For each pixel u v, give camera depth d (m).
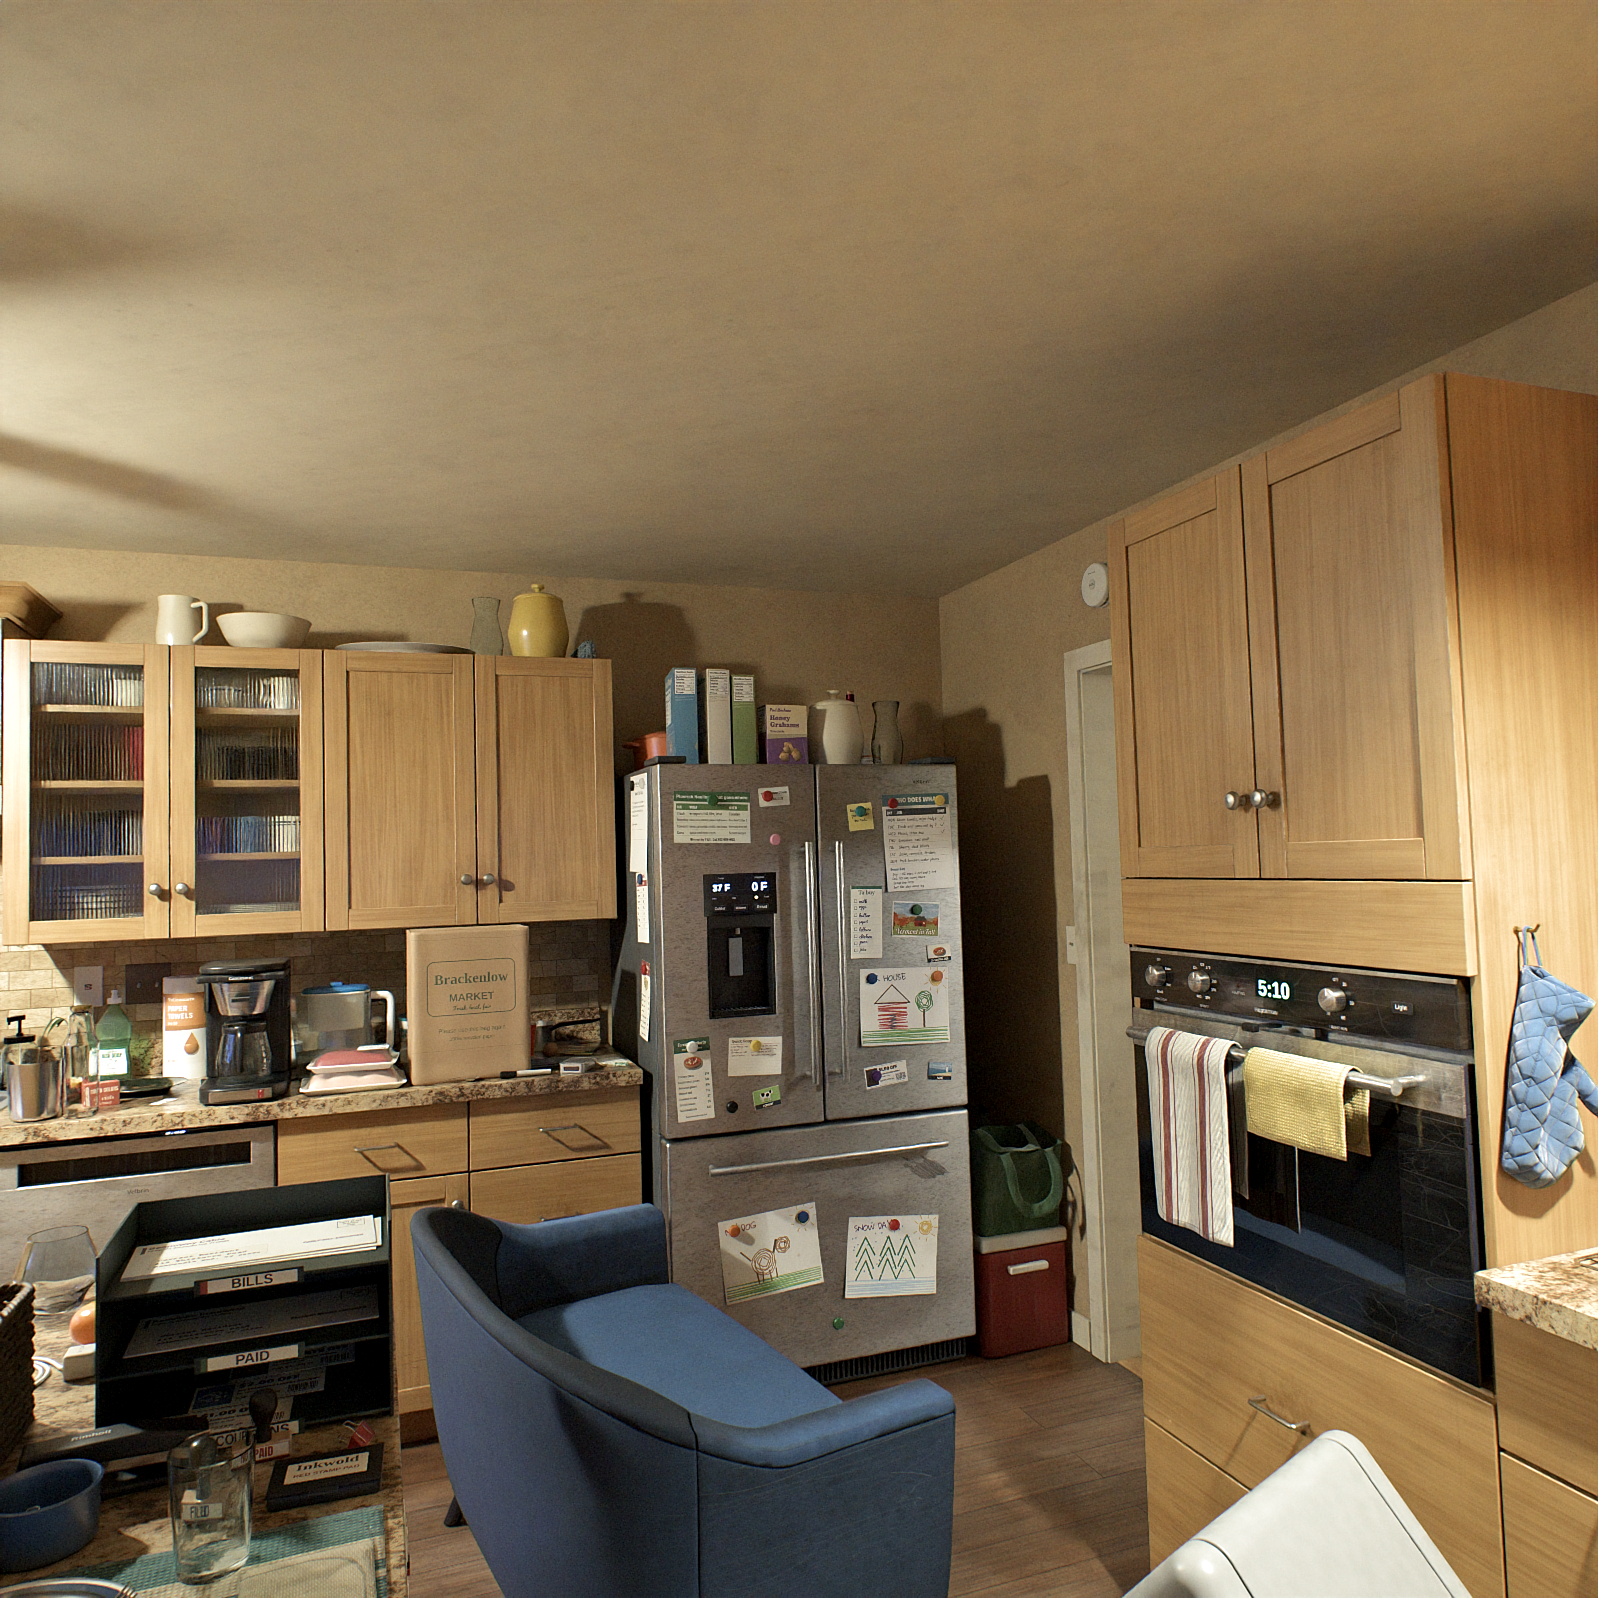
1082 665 3.412
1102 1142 3.371
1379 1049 1.703
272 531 3.220
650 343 2.122
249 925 3.116
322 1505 1.030
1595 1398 1.383
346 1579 0.910
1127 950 3.439
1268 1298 1.890
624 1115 3.169
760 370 2.253
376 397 2.329
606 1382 1.724
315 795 3.192
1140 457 2.816
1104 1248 3.358
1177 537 2.095
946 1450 1.878
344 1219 1.332
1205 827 2.032
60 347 2.071
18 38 1.308
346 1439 1.149
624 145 1.535
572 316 2.009
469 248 1.779
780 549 3.559
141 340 2.053
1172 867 2.106
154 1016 3.328
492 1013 3.098
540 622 3.493
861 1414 1.833
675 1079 3.068
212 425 2.450
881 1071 3.276
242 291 1.890
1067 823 3.518
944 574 3.936
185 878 3.069
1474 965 1.544
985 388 2.371
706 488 2.956
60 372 2.173
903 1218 3.273
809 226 1.745
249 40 1.322
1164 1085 2.014
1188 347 2.205
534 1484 1.789
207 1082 2.919
